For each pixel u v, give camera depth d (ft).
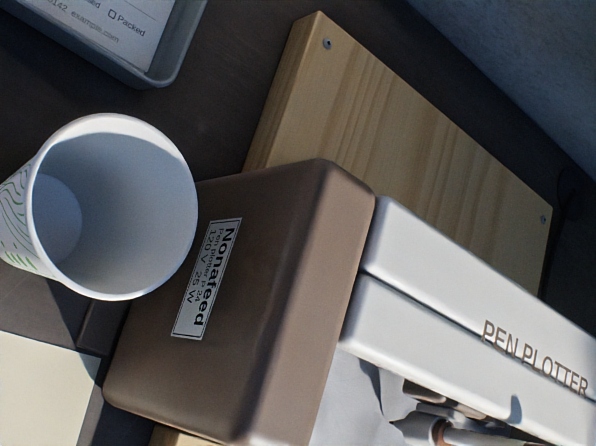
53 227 1.237
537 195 2.137
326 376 1.037
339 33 1.622
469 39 2.043
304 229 1.030
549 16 1.845
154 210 1.107
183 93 1.453
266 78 1.599
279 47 1.630
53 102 1.270
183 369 1.090
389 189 1.700
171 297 1.216
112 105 1.346
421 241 1.188
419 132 1.787
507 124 2.229
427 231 1.200
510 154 2.229
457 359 1.233
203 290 1.143
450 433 1.471
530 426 1.384
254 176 1.184
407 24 1.936
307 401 1.004
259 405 0.952
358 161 1.637
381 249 1.123
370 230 1.132
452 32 2.036
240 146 1.540
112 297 0.942
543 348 1.419
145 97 1.394
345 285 1.067
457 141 1.889
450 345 1.223
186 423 1.035
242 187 1.195
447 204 1.844
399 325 1.140
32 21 1.203
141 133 1.011
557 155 2.422
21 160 1.225
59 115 1.276
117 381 1.233
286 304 0.996
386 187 1.694
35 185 1.220
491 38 2.008
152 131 0.998
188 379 1.067
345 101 1.621
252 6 1.585
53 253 1.234
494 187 1.989
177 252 1.029
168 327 1.180
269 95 1.586
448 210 1.845
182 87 1.452
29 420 1.203
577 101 2.170
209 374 1.031
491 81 2.187
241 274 1.082
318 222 1.040
